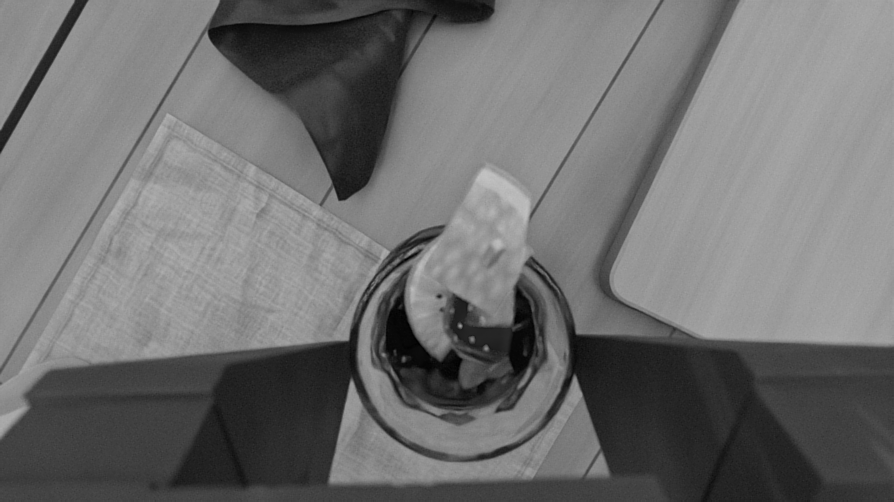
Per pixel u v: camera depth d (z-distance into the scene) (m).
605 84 0.297
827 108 0.280
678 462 0.087
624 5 0.297
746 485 0.068
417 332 0.137
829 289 0.282
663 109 0.298
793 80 0.279
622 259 0.280
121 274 0.293
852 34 0.279
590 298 0.300
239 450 0.072
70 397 0.064
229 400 0.069
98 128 0.292
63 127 0.292
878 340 0.284
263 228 0.294
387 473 0.299
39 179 0.292
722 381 0.072
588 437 0.302
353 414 0.298
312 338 0.295
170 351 0.295
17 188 0.292
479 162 0.297
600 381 0.130
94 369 0.068
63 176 0.292
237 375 0.072
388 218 0.297
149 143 0.293
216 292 0.294
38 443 0.059
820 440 0.058
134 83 0.292
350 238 0.295
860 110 0.280
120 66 0.291
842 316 0.283
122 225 0.292
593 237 0.299
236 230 0.294
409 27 0.294
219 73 0.293
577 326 0.300
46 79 0.584
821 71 0.279
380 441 0.298
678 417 0.086
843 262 0.282
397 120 0.295
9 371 0.294
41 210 0.292
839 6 0.278
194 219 0.293
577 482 0.050
